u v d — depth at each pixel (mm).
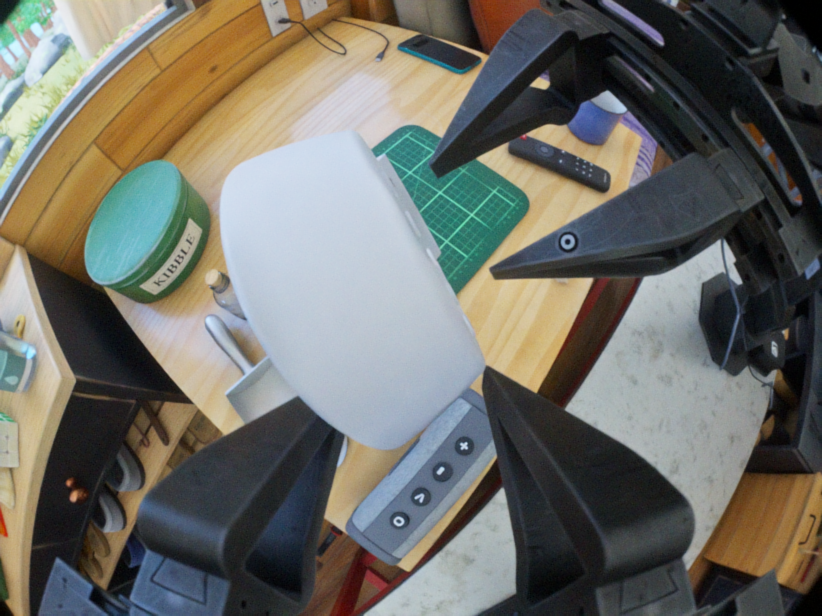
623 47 78
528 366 353
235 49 443
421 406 85
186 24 324
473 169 421
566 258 87
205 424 647
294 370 68
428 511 251
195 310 384
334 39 537
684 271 498
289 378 68
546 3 95
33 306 233
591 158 431
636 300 486
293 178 72
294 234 67
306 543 70
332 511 318
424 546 305
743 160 57
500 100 100
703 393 435
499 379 96
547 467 59
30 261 288
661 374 451
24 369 189
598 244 80
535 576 62
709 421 420
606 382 454
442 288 75
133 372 365
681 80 66
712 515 367
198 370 364
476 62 485
